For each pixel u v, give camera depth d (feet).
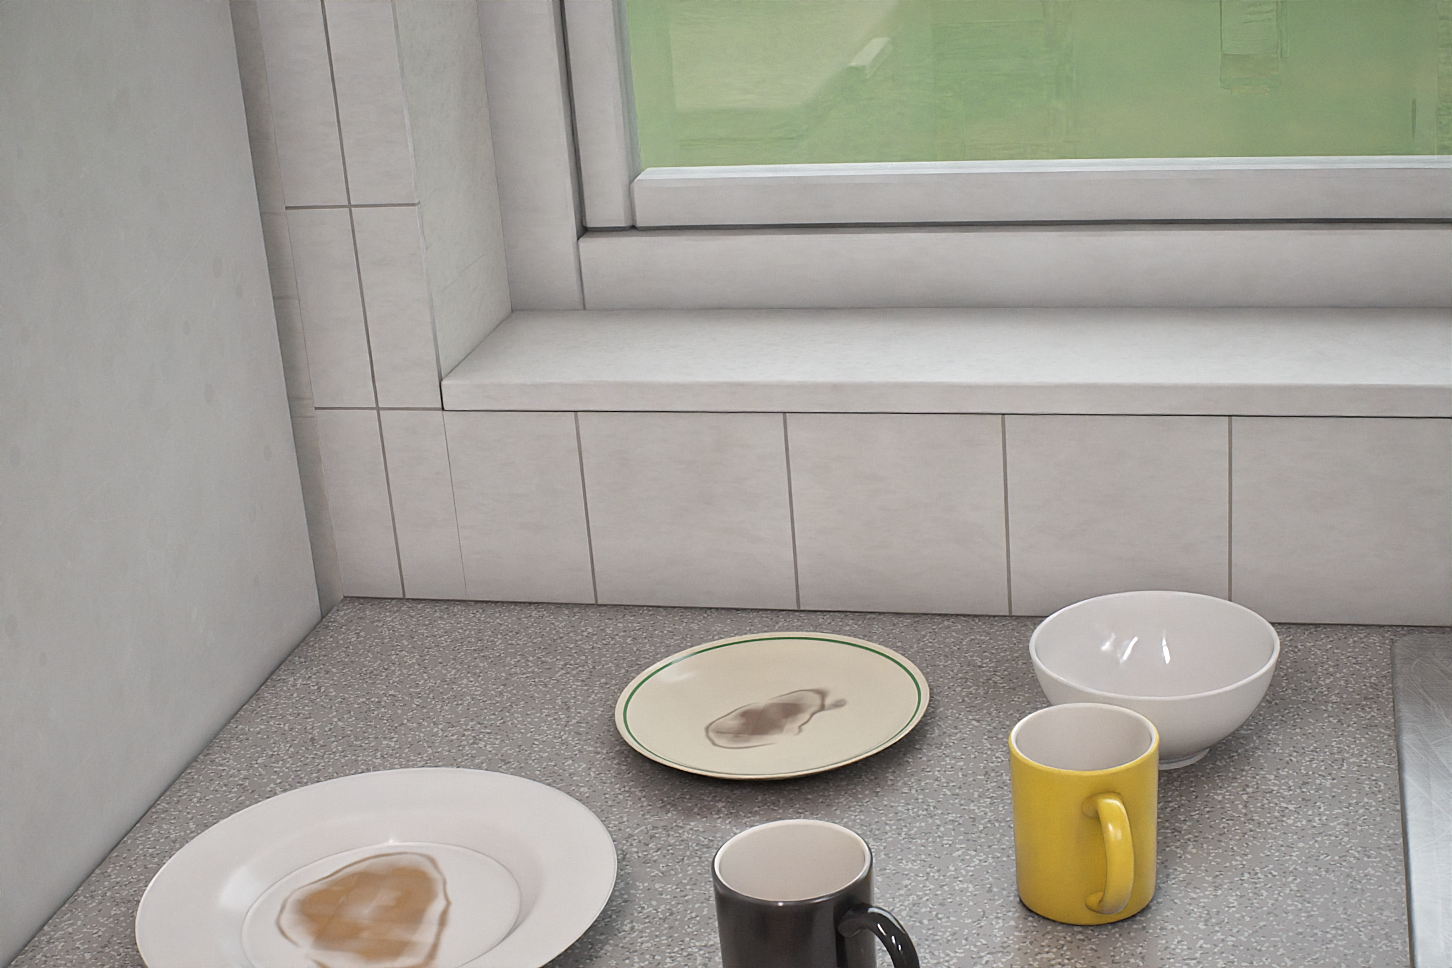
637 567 5.300
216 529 4.906
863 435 5.035
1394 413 4.698
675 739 4.639
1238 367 4.855
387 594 5.500
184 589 4.765
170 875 4.182
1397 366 4.778
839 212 5.477
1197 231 5.225
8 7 4.055
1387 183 5.117
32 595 4.177
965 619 5.118
